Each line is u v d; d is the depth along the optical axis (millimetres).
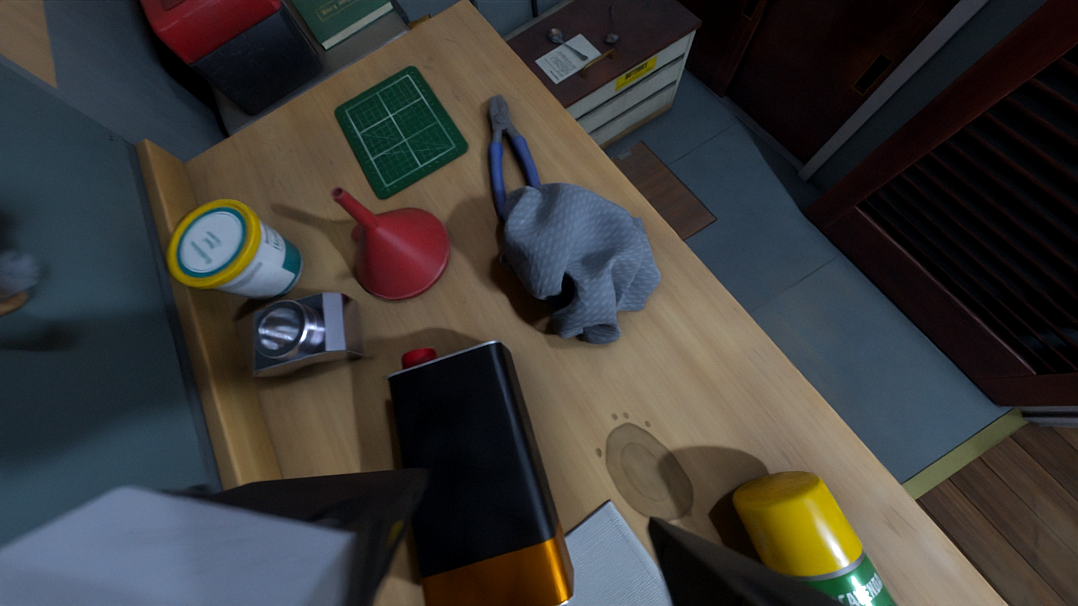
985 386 1013
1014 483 962
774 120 1313
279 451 374
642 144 1431
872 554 281
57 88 414
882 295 1144
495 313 384
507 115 443
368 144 475
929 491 983
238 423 352
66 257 301
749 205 1295
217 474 327
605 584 298
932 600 268
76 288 294
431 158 453
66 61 450
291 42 612
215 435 336
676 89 1375
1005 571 914
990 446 991
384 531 83
